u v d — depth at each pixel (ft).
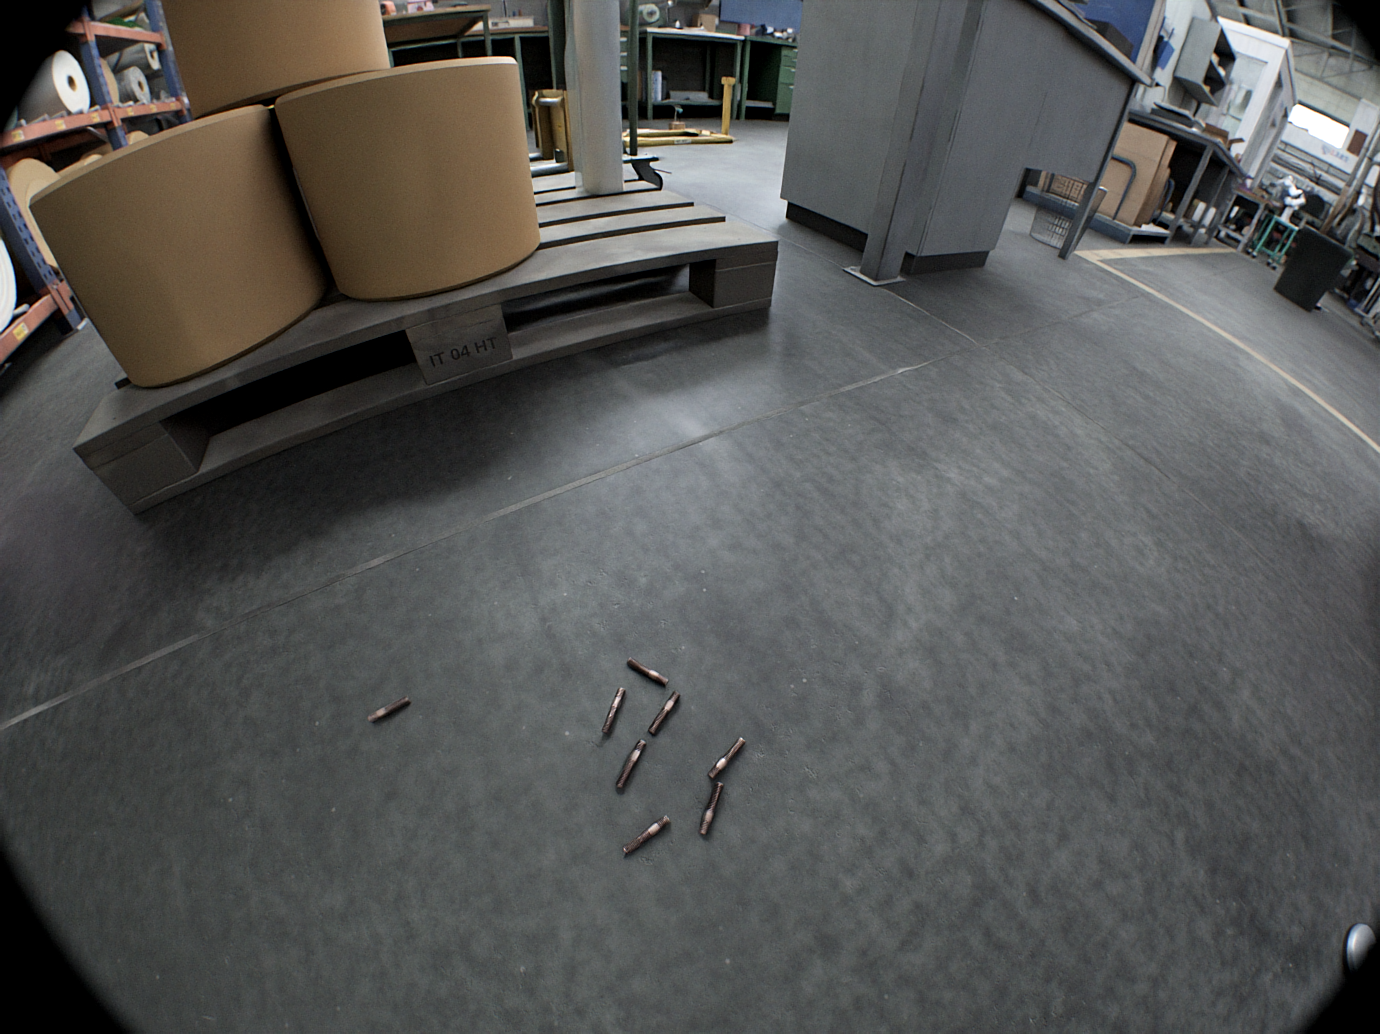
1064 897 0.904
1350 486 2.327
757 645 1.423
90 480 1.662
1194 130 6.859
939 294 3.537
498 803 1.056
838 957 0.853
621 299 3.039
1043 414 2.430
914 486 1.946
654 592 1.534
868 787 1.139
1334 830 0.840
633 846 1.001
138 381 1.413
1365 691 1.186
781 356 2.610
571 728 1.213
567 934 0.864
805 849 1.030
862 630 1.472
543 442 2.009
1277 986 0.574
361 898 0.838
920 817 1.080
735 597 1.538
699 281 2.833
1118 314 3.913
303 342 1.713
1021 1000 0.743
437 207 1.727
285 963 0.683
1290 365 4.076
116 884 0.642
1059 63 2.838
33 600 1.135
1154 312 4.226
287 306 1.733
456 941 0.816
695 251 2.479
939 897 0.938
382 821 0.976
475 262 1.998
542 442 2.008
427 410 2.137
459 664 1.307
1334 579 1.657
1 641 0.962
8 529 1.344
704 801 1.106
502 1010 0.728
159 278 1.197
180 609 1.280
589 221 2.842
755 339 2.730
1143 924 0.817
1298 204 10.902
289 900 0.789
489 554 1.591
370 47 1.615
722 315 2.893
